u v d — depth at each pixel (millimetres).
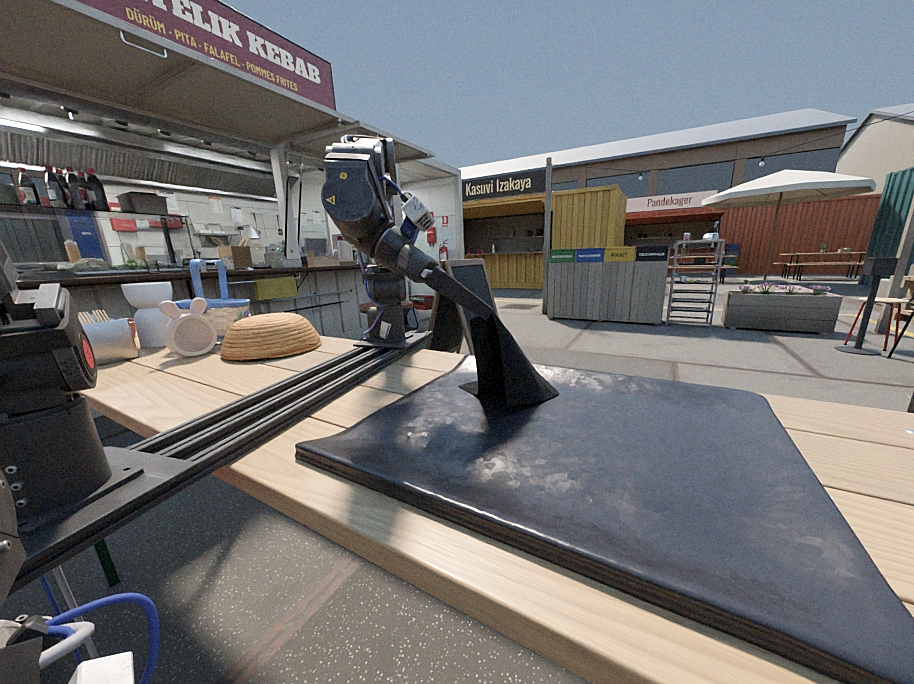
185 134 2846
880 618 195
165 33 2393
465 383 603
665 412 476
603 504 307
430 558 258
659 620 210
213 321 920
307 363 756
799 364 2923
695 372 2805
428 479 334
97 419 2264
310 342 860
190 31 2511
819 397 2277
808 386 2460
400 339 818
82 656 888
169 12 2400
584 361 3172
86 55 1777
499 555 259
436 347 2857
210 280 2799
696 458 370
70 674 850
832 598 211
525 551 260
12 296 246
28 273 1861
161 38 1649
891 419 442
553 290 5124
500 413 486
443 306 2705
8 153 3205
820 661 181
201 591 1055
